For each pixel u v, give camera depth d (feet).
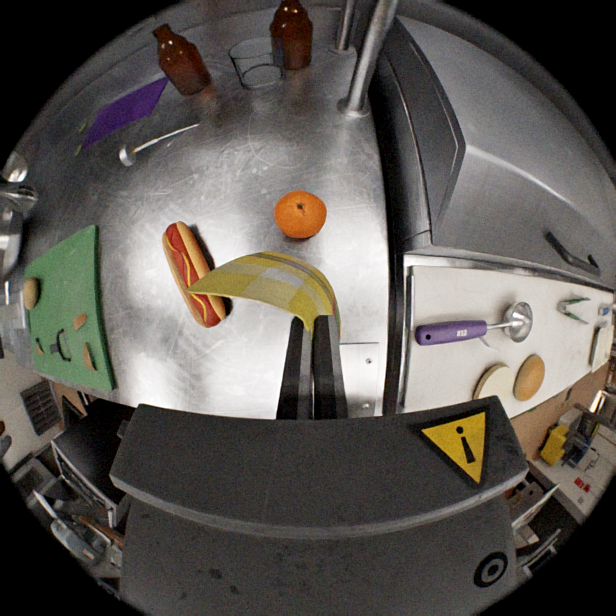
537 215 0.501
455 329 0.848
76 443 2.042
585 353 1.030
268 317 0.940
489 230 0.609
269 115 0.792
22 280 0.826
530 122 0.340
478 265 0.932
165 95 0.711
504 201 0.499
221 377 0.977
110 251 0.867
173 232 0.777
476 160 0.412
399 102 0.626
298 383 0.215
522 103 0.319
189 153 0.810
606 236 0.407
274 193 0.862
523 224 0.554
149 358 0.958
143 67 0.497
